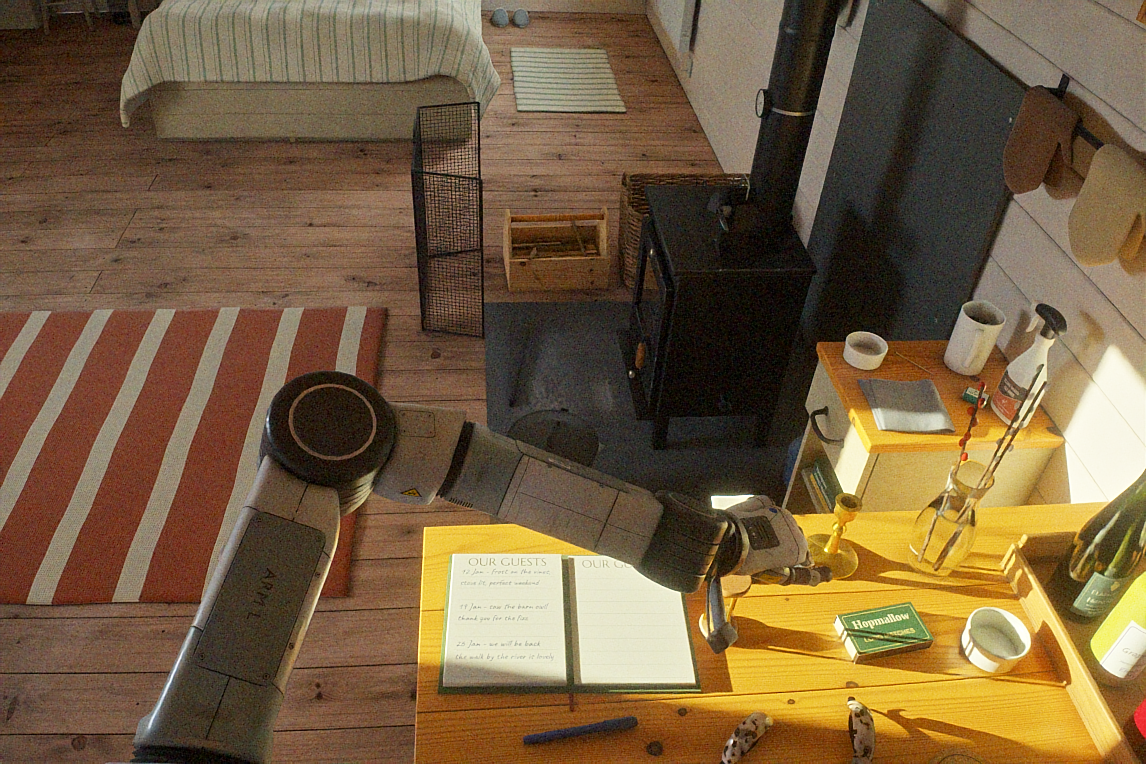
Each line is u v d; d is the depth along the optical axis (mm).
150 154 3831
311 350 2818
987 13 1889
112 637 1982
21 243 3237
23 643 1950
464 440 720
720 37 3983
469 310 2854
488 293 3127
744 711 1109
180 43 3625
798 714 1109
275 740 1820
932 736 1092
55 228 3328
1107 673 1125
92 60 4683
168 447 2453
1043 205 1728
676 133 4260
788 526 888
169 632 2003
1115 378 1532
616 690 1120
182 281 3090
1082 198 1473
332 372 692
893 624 1197
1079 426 1635
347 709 1884
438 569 1256
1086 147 1588
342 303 3035
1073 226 1493
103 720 1824
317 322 2930
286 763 1783
